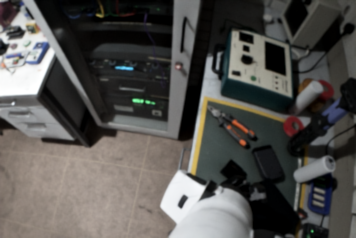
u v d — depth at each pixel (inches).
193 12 17.42
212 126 25.18
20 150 63.77
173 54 25.50
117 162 60.37
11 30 28.05
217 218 7.24
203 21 31.66
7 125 64.42
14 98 33.45
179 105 39.11
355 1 12.62
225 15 24.40
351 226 17.60
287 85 20.21
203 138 25.34
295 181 24.09
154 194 59.38
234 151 24.95
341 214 21.38
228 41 21.31
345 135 20.86
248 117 24.62
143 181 59.66
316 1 14.51
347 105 11.95
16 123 46.00
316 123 16.87
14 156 64.03
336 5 13.85
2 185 64.58
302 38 20.80
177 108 40.40
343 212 21.04
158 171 59.19
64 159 62.07
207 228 6.67
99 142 60.87
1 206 64.65
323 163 17.95
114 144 60.41
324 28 17.60
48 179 62.67
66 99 43.05
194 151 25.50
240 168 23.31
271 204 21.32
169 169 58.86
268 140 24.40
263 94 21.43
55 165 62.40
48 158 62.65
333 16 15.21
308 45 21.70
